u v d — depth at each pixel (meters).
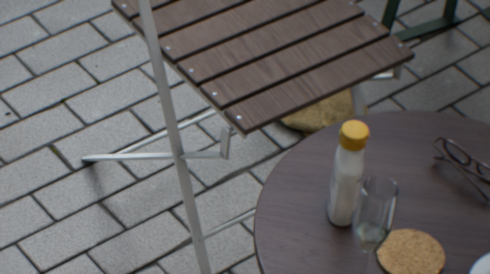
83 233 2.805
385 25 3.162
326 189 2.169
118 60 3.151
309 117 3.001
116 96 3.073
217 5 2.571
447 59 3.183
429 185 2.179
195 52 2.488
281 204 2.145
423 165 2.208
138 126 3.012
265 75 2.446
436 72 3.155
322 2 2.602
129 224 2.824
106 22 3.239
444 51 3.202
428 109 3.070
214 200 2.873
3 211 2.840
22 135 2.986
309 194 2.161
